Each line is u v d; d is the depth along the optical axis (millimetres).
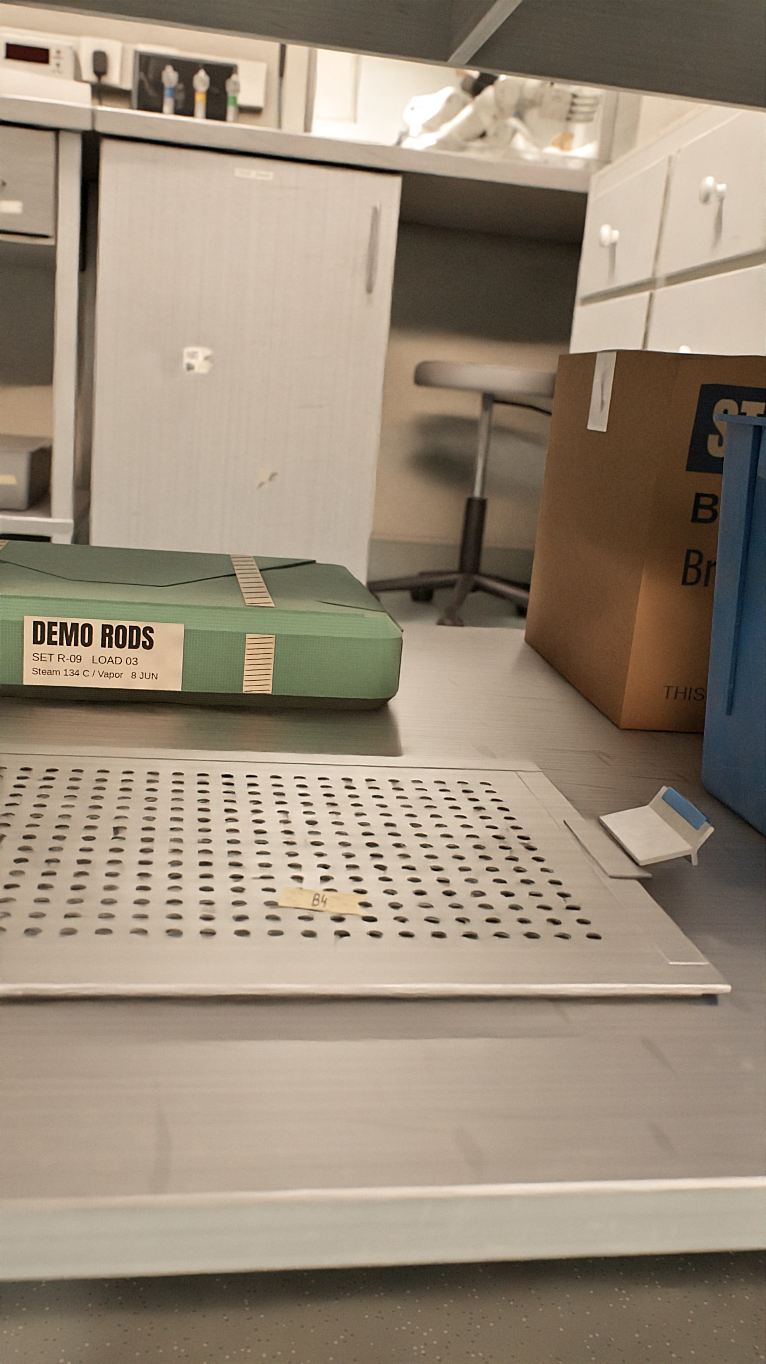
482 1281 674
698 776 724
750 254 1325
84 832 529
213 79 2480
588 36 1001
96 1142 333
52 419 2764
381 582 2573
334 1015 412
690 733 820
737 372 757
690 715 815
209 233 2088
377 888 498
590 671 880
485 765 676
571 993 439
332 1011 414
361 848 540
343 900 483
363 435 2225
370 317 2170
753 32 1022
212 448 2187
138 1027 393
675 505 774
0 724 699
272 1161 332
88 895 467
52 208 2039
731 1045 416
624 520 826
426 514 2967
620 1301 668
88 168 2397
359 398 2206
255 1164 330
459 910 484
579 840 571
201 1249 318
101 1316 624
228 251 2101
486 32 897
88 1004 404
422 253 2799
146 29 2583
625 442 833
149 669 755
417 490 2947
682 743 793
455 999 430
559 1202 333
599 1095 379
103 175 2037
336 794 608
